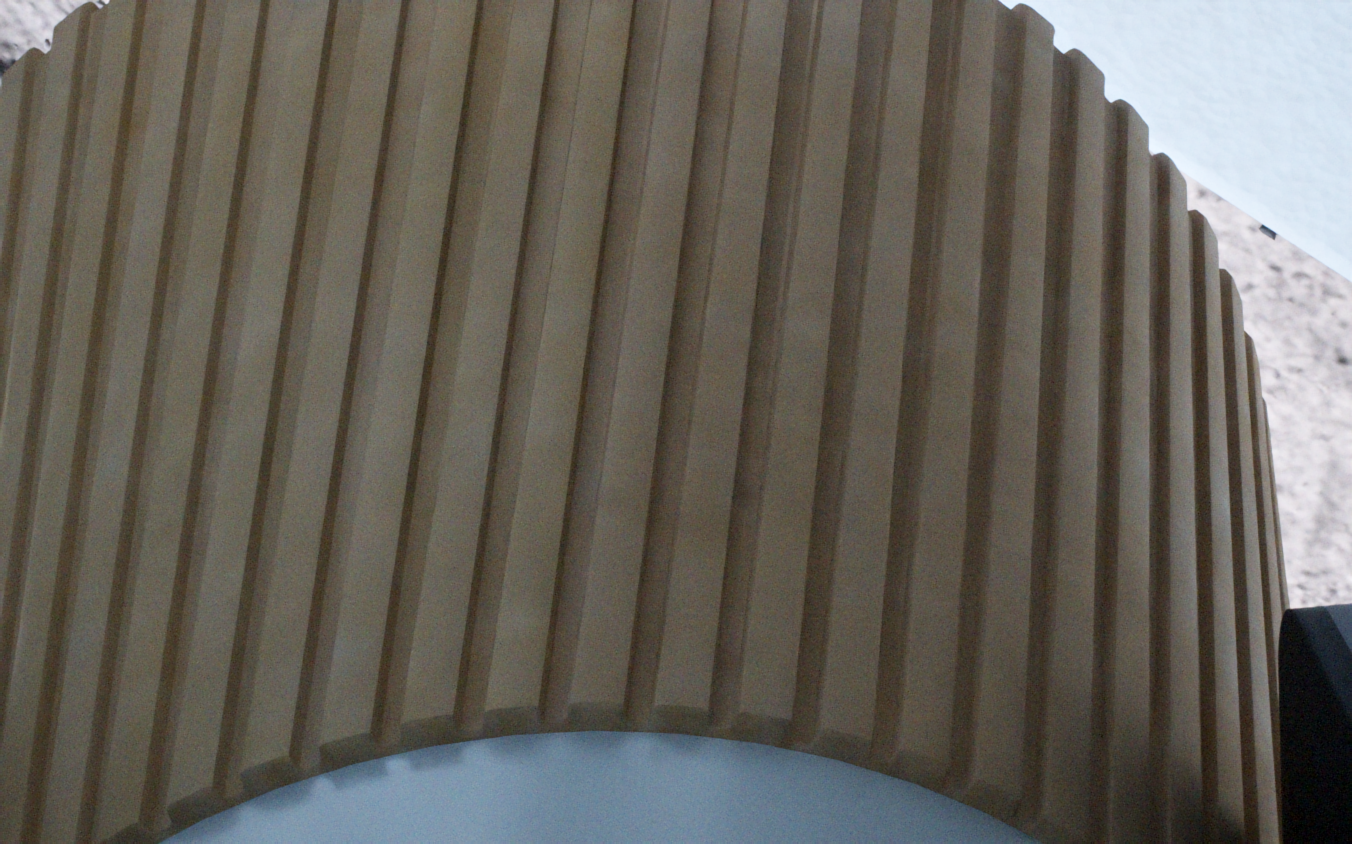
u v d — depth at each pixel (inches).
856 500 7.25
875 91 8.93
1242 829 7.31
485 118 8.47
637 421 7.31
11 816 6.89
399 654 6.77
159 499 7.45
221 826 6.54
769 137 8.44
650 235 7.94
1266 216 12.31
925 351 7.96
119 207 8.72
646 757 6.49
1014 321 8.24
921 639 6.92
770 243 8.10
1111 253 9.13
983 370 8.04
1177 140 12.18
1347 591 54.38
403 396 7.44
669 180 8.16
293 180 8.32
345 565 7.05
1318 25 11.69
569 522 7.06
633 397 7.39
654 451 7.23
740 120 8.47
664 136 8.33
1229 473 9.03
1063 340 8.39
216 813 6.58
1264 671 8.17
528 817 6.34
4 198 9.17
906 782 6.61
